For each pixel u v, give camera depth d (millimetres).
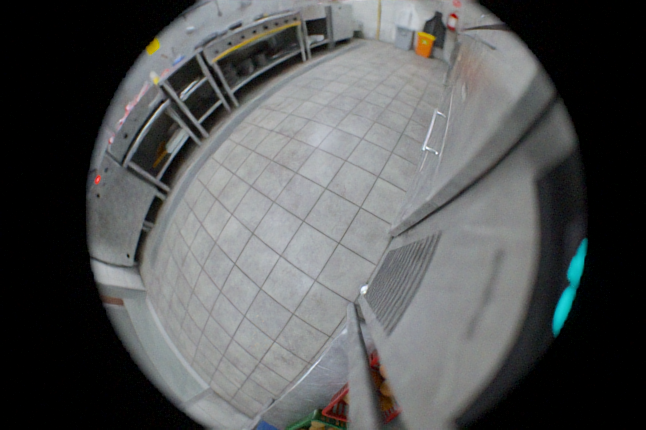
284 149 922
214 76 924
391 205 772
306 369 525
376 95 1079
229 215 802
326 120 987
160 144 860
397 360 117
